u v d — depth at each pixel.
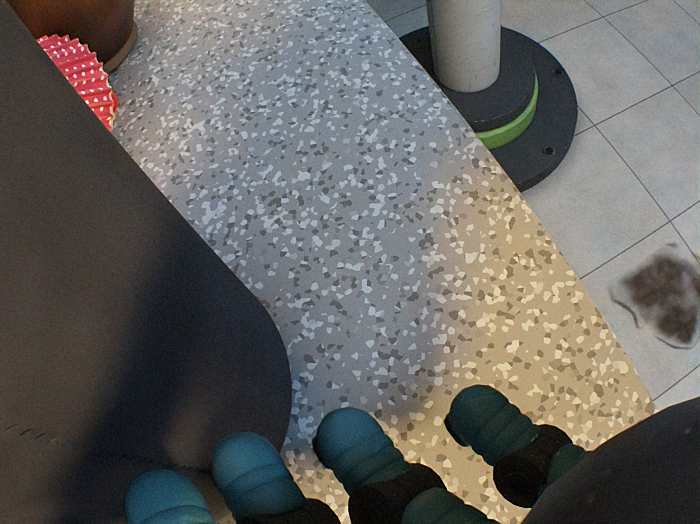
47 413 0.064
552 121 1.195
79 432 0.071
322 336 0.180
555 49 1.343
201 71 0.245
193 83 0.242
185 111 0.235
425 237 0.188
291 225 0.200
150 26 0.271
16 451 0.061
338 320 0.182
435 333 0.174
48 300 0.061
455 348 0.171
